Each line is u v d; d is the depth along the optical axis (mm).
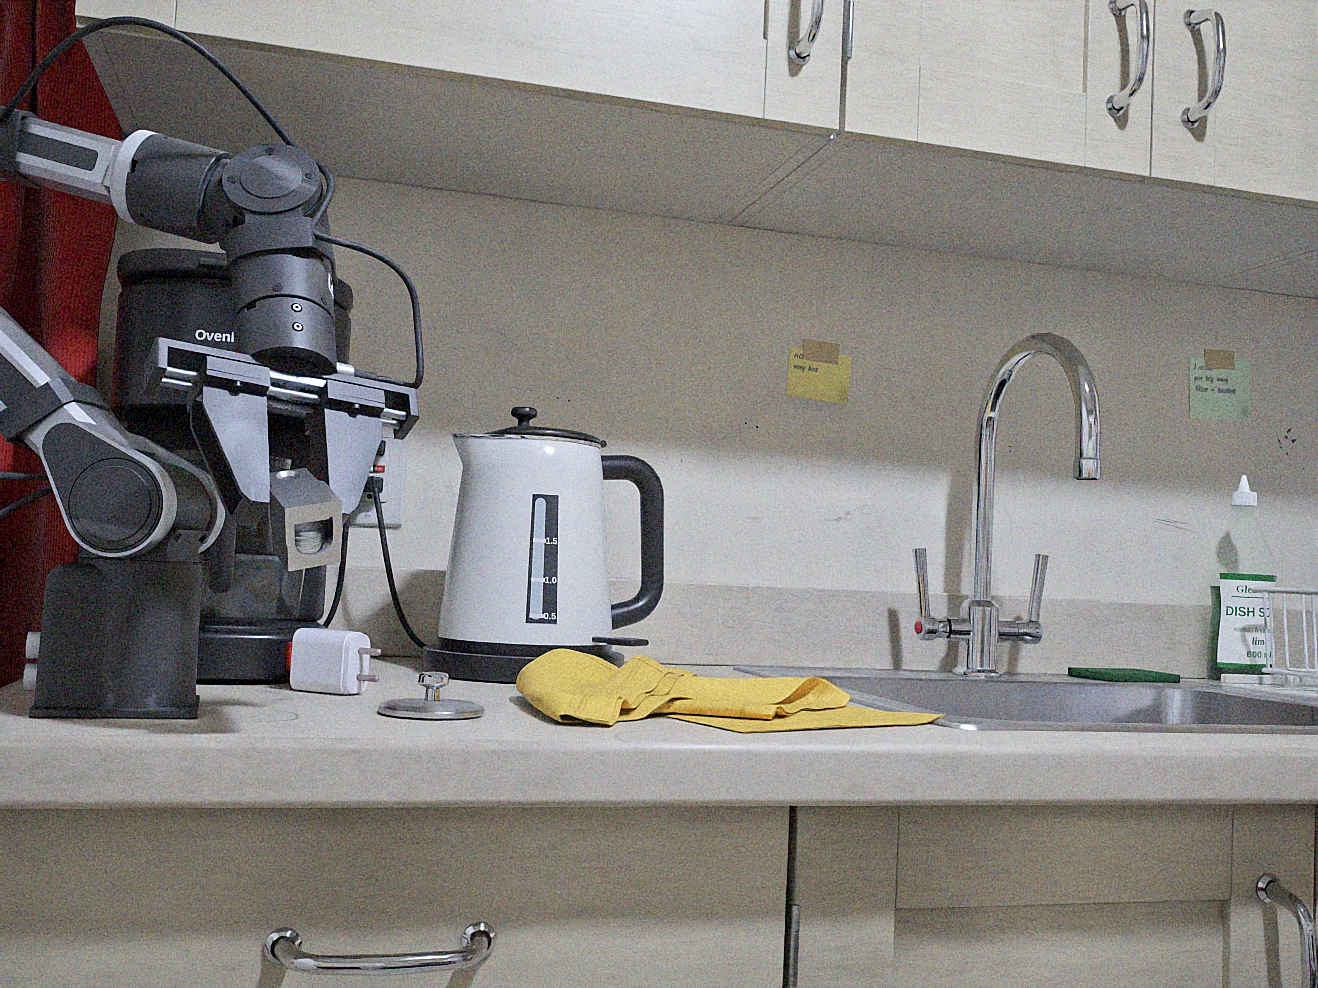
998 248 1450
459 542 1099
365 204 1303
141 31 959
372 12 994
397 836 726
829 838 797
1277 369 1599
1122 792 814
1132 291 1547
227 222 751
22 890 673
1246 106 1223
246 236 729
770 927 784
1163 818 863
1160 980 866
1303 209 1252
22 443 763
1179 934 872
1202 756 832
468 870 736
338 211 1295
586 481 1105
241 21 967
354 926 718
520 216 1346
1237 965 874
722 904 776
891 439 1451
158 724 709
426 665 1093
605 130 1121
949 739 813
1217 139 1203
